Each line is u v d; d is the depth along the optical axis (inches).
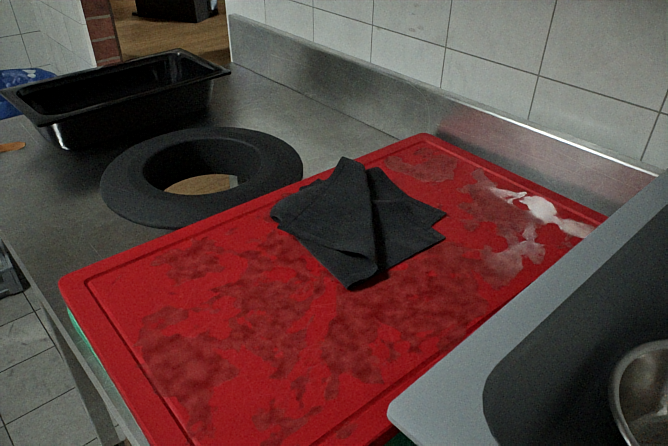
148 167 30.21
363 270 20.47
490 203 25.01
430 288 20.17
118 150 32.24
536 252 22.03
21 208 27.06
